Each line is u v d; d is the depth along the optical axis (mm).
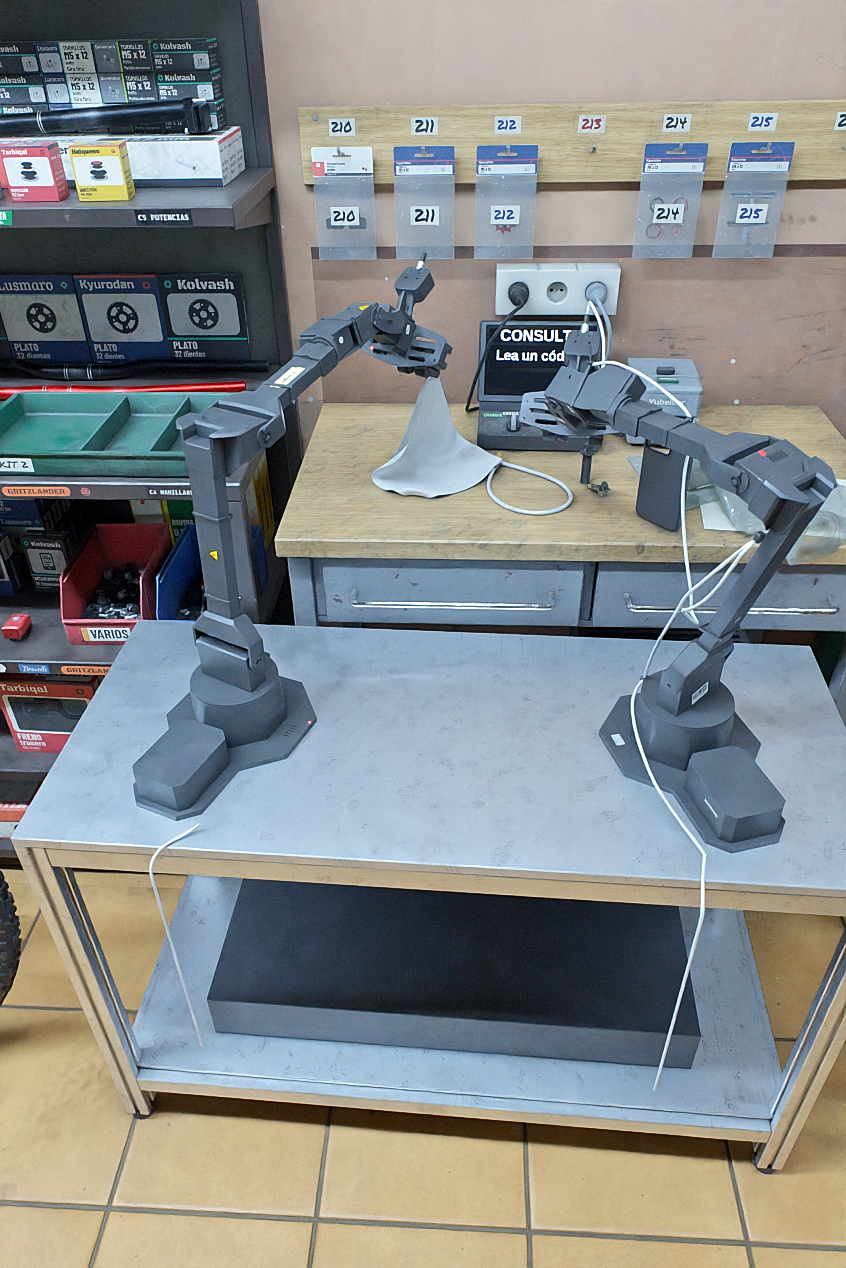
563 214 1616
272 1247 1405
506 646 1439
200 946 1672
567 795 1176
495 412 1665
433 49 1480
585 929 1570
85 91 1460
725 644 1132
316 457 1636
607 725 1271
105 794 1192
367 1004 1462
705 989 1583
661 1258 1383
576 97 1508
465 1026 1452
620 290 1689
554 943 1548
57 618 1725
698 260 1650
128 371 1735
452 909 1608
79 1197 1468
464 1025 1450
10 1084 1621
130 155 1412
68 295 1723
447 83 1507
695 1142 1519
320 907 1617
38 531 1747
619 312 1712
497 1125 1548
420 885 1118
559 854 1097
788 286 1668
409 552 1401
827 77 1472
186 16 1468
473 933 1567
